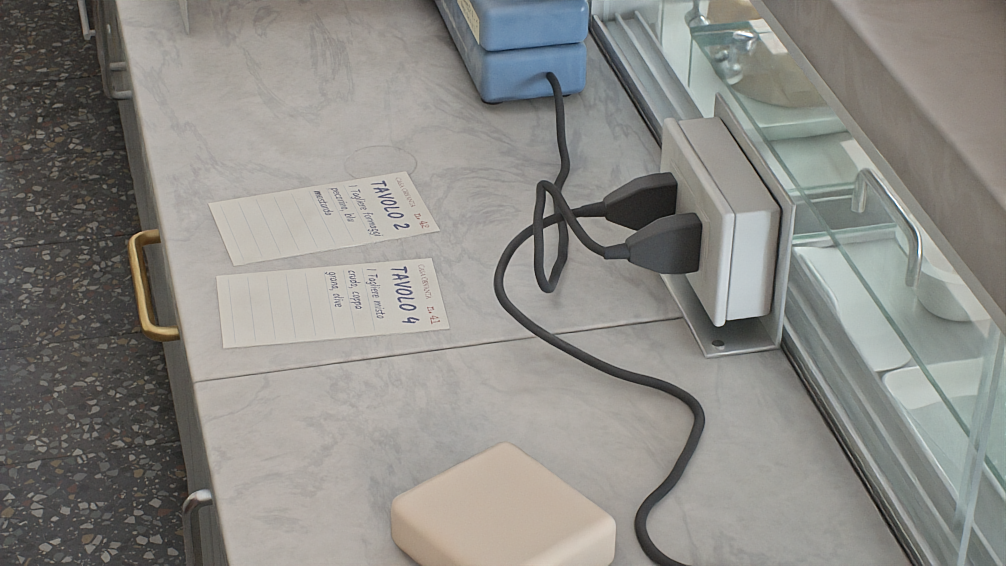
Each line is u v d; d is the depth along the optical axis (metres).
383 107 1.510
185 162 1.441
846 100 1.070
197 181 1.421
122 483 2.548
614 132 1.484
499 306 1.300
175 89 1.528
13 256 2.965
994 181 0.923
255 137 1.471
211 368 1.242
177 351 2.211
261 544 1.111
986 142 0.952
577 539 1.069
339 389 1.227
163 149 1.456
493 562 1.051
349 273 1.328
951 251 1.019
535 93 1.500
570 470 1.167
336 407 1.212
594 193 1.414
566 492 1.098
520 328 1.281
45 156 3.198
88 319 2.837
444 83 1.541
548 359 1.254
